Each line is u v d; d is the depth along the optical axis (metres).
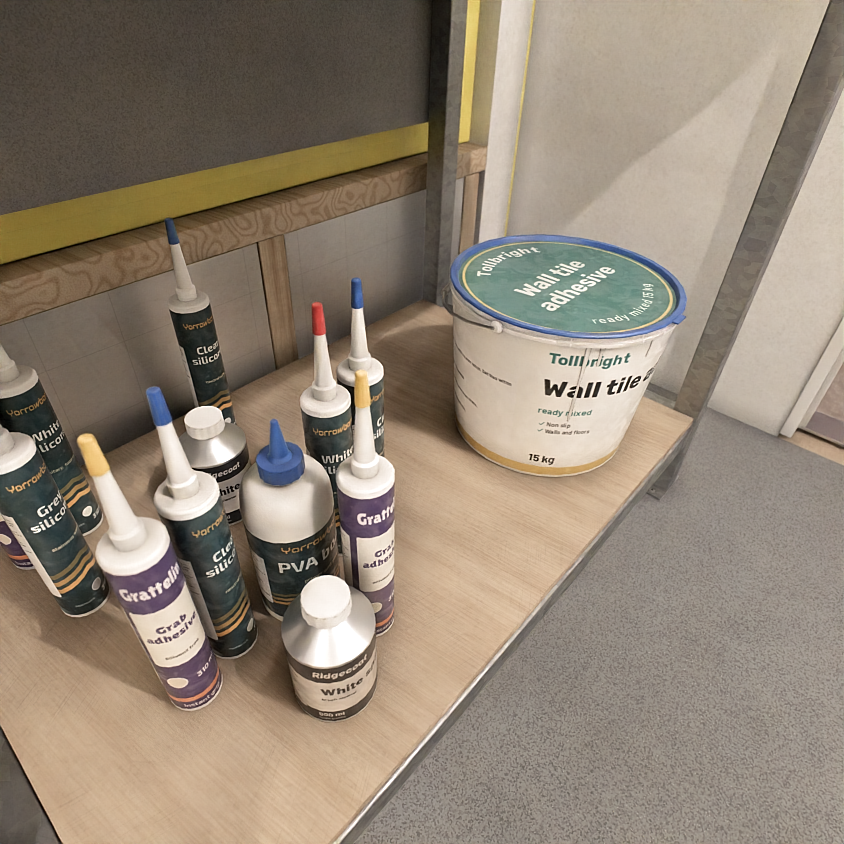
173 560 0.425
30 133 0.573
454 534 0.698
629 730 0.686
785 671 0.750
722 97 0.938
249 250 0.849
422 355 1.012
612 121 1.072
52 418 0.594
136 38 0.605
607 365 0.648
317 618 0.448
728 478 1.035
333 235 0.958
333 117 0.834
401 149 1.047
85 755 0.493
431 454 0.810
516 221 1.313
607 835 0.602
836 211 0.904
